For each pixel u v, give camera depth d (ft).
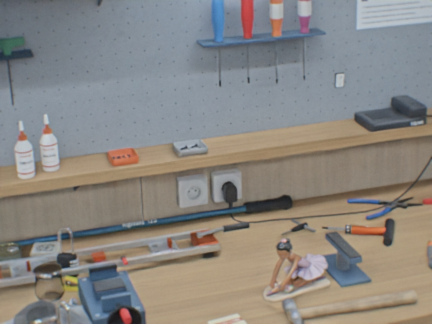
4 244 7.848
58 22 7.524
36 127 7.769
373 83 8.610
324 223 8.328
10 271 7.525
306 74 8.368
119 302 6.665
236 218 8.484
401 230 8.146
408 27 8.522
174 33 7.857
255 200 8.705
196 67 8.023
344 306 6.839
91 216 8.250
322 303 7.021
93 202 8.210
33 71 7.598
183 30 7.872
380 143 8.912
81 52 7.667
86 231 8.100
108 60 7.761
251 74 8.203
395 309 6.904
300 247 7.902
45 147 7.579
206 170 8.442
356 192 8.951
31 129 7.761
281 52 8.219
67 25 7.555
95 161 7.845
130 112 7.979
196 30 7.907
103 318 6.604
